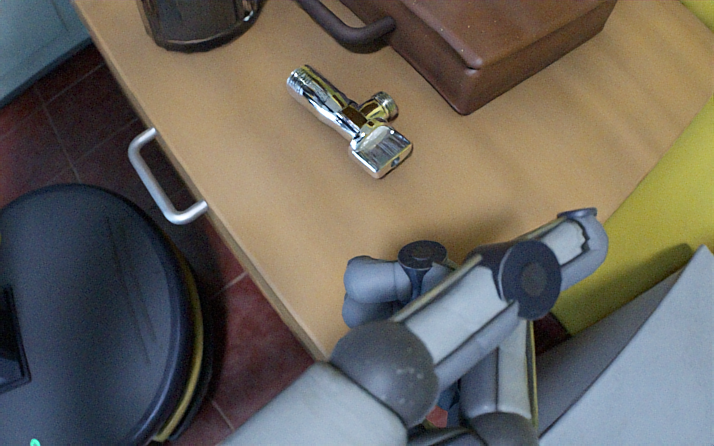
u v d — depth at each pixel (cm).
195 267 104.3
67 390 68.4
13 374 66.8
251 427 8.4
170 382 70.2
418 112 28.9
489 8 25.9
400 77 29.8
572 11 26.3
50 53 114.4
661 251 58.4
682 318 43.0
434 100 29.2
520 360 10.7
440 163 27.6
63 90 123.1
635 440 38.5
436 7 25.7
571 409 40.1
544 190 27.1
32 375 68.8
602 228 10.7
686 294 44.0
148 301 74.6
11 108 120.9
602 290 75.4
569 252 10.5
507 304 9.6
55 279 75.4
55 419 66.4
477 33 25.0
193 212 38.2
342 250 25.5
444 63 26.7
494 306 9.6
